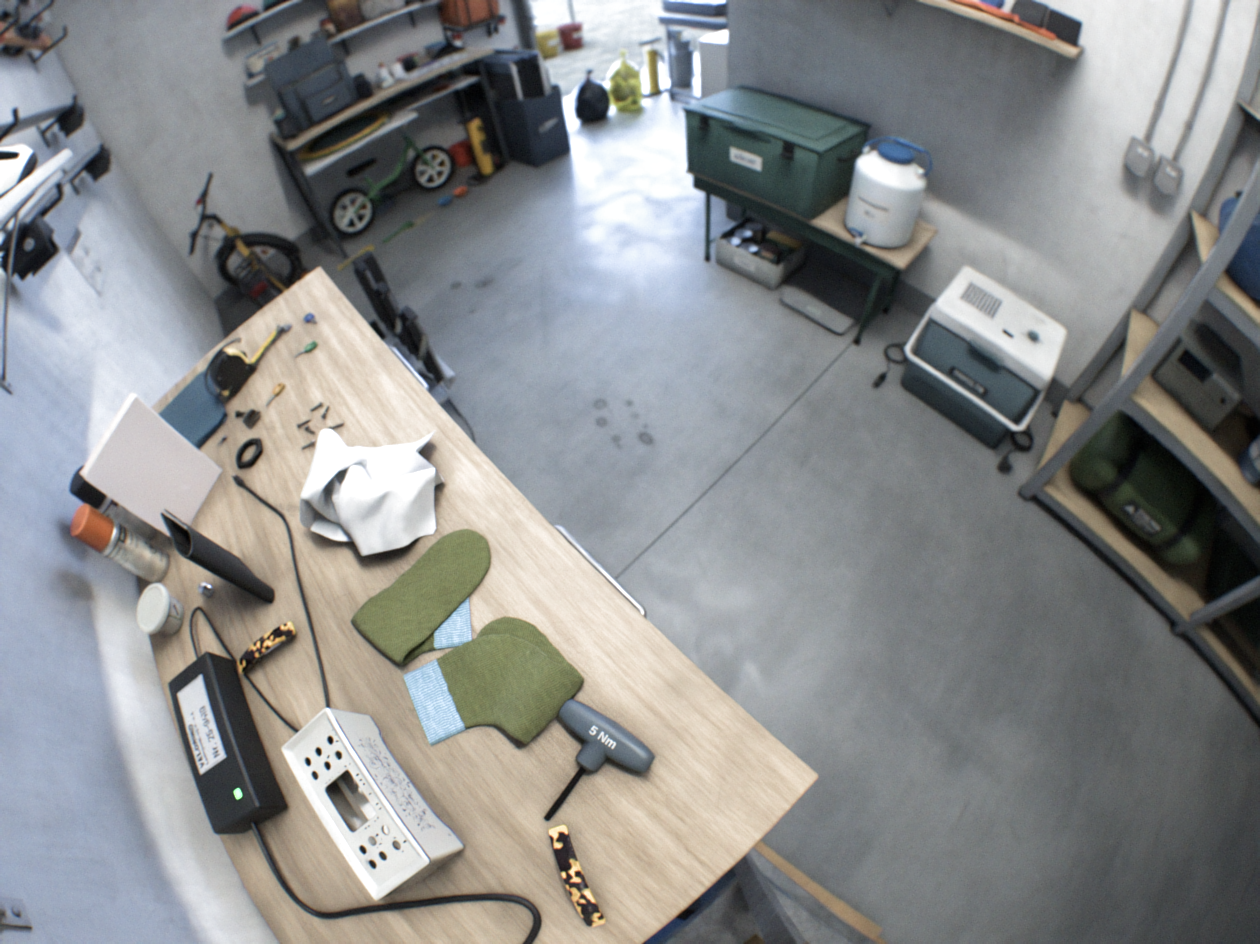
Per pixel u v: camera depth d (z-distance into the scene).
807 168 1.361
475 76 2.393
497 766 0.390
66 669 0.298
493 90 2.464
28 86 0.549
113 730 0.315
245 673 0.443
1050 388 1.487
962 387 1.415
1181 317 0.641
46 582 0.336
